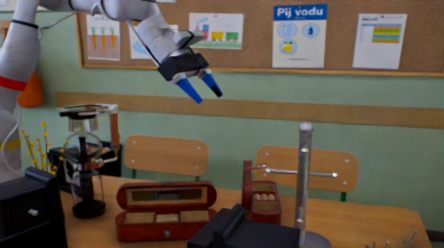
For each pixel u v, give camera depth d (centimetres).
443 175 211.3
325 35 207.3
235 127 237.0
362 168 222.5
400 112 207.9
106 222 109.4
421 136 208.9
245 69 223.5
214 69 228.6
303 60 213.9
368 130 215.7
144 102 248.7
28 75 108.4
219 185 251.0
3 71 105.1
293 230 65.6
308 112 221.5
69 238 101.1
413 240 99.4
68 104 265.2
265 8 212.0
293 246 61.3
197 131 244.7
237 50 222.6
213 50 226.5
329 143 223.7
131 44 239.5
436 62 196.3
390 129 212.3
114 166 245.4
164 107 245.8
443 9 189.2
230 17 218.5
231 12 217.6
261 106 228.1
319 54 210.7
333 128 220.7
